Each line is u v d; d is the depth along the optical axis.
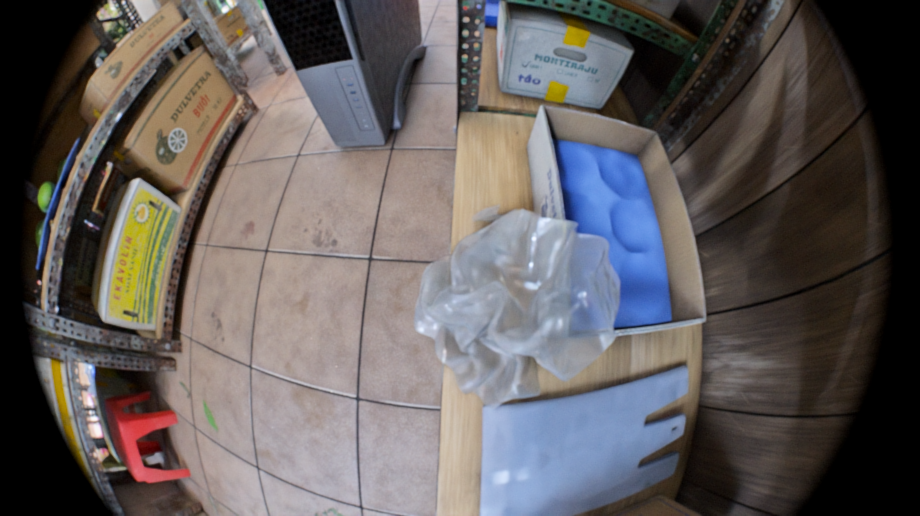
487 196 0.386
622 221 0.363
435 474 0.367
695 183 0.344
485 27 0.654
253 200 0.574
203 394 0.379
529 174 0.401
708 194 0.311
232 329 0.453
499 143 0.423
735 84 0.183
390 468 0.369
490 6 0.741
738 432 0.139
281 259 0.516
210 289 0.484
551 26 0.332
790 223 0.130
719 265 0.284
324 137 0.641
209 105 0.481
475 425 0.277
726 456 0.135
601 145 0.384
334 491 0.334
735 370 0.201
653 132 0.323
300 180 0.590
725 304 0.259
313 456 0.365
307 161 0.612
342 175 0.591
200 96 0.427
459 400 0.289
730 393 0.194
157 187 0.420
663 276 0.306
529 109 0.497
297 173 0.599
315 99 0.438
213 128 0.530
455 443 0.267
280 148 0.636
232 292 0.485
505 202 0.383
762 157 0.171
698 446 0.209
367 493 0.341
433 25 0.892
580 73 0.421
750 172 0.203
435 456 0.383
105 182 0.412
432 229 0.541
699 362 0.284
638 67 0.453
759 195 0.189
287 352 0.445
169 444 0.269
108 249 0.207
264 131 0.670
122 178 0.548
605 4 0.228
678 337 0.304
